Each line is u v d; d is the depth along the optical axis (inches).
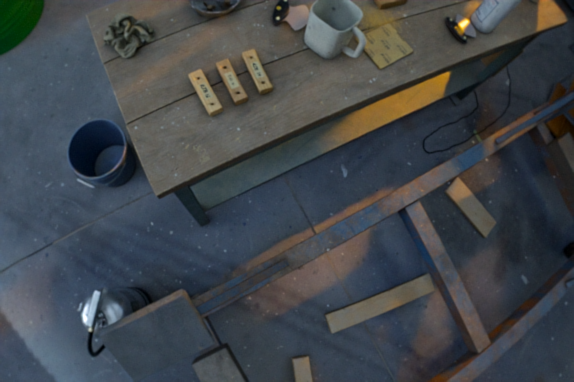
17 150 59.86
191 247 61.30
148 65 33.28
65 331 54.58
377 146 70.53
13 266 55.31
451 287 55.76
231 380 44.51
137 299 50.62
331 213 66.16
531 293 68.83
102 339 26.48
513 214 72.18
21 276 55.21
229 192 55.60
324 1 32.89
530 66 83.37
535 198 74.10
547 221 73.36
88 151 58.20
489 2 36.74
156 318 27.78
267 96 34.30
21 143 60.27
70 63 65.24
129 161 57.53
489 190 72.44
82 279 57.11
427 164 71.37
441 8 40.69
